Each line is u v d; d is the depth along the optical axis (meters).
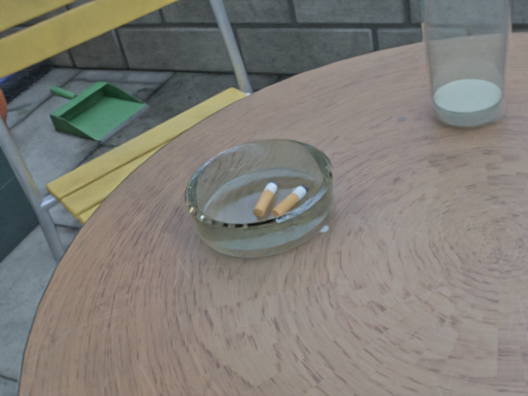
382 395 0.353
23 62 1.066
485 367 0.355
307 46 2.162
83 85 2.517
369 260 0.434
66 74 2.628
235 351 0.395
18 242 1.788
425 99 0.577
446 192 0.474
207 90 2.296
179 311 0.430
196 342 0.406
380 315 0.396
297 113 0.599
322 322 0.400
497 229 0.435
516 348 0.360
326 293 0.418
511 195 0.459
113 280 0.466
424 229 0.448
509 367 0.352
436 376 0.356
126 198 0.543
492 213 0.448
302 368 0.376
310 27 2.125
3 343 1.503
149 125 2.176
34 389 0.401
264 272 0.444
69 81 2.570
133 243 0.494
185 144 0.592
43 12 1.068
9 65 1.055
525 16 1.824
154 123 2.181
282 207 0.472
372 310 0.400
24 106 2.468
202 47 2.334
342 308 0.406
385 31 2.020
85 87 2.500
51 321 0.445
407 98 0.584
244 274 0.446
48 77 2.638
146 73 2.497
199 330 0.414
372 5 1.988
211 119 0.619
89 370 0.405
